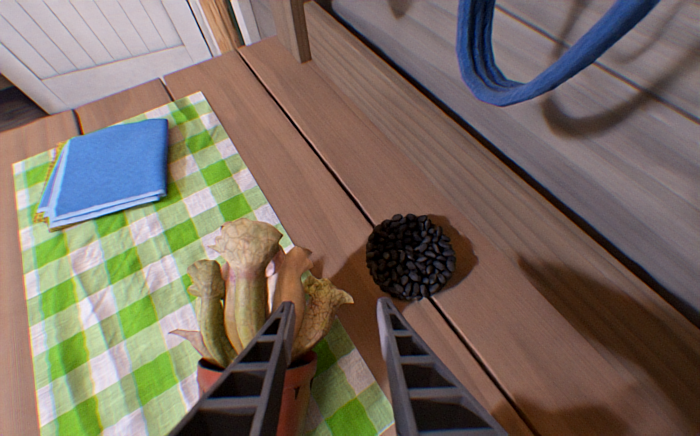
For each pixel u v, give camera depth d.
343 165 0.399
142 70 1.694
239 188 0.382
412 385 0.103
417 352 0.108
